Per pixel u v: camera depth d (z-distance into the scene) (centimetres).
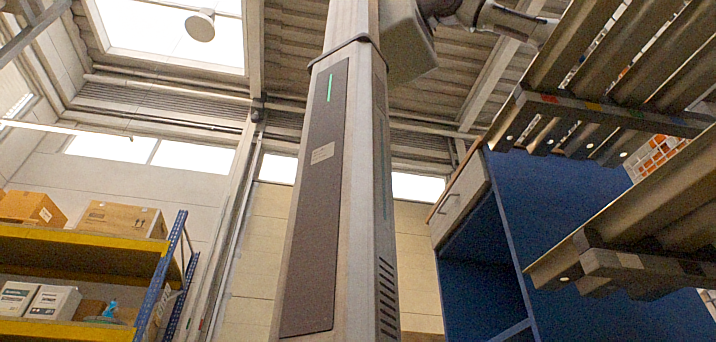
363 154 56.1
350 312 40.5
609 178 115.9
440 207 131.0
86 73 670.8
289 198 590.2
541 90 88.0
